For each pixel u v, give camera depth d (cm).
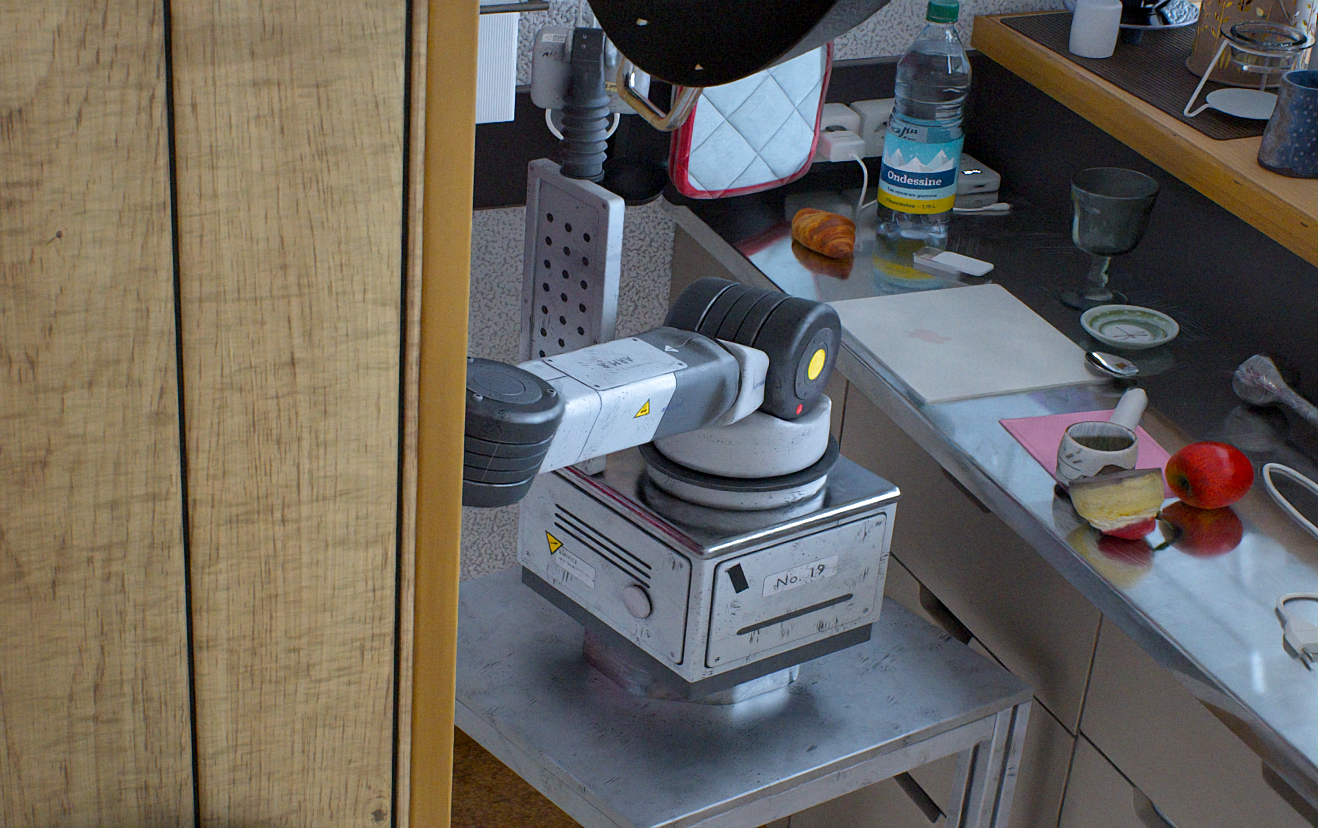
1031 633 245.7
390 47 111.4
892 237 293.7
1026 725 240.6
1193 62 291.0
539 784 227.7
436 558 127.9
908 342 268.5
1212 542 235.0
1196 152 269.7
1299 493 244.2
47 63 106.4
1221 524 238.1
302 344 118.3
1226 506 241.2
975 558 253.4
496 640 240.8
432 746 134.7
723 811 220.7
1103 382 263.2
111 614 123.1
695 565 216.7
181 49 108.1
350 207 115.2
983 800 243.0
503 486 187.5
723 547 215.8
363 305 118.3
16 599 120.7
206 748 129.7
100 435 117.3
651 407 200.0
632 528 222.0
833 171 310.7
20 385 114.4
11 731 124.9
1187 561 231.7
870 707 233.9
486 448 184.9
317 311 117.6
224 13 107.9
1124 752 233.7
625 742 227.1
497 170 295.0
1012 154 306.9
